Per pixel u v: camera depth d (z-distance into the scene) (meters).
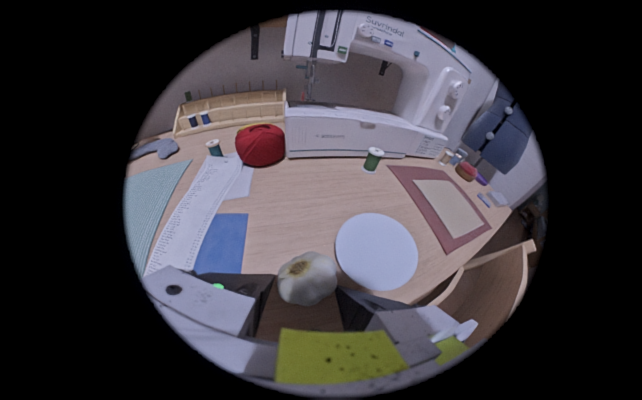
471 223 0.202
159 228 0.103
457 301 0.706
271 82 0.340
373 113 0.258
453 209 0.218
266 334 0.076
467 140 0.535
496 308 0.073
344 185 0.208
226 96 0.281
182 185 0.153
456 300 0.712
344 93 0.444
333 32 0.105
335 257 0.134
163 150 0.182
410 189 0.230
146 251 0.079
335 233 0.152
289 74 0.335
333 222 0.162
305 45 0.114
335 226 0.158
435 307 0.056
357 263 0.128
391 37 0.113
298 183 0.195
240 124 0.313
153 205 0.116
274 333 0.078
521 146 0.301
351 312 0.069
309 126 0.186
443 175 0.305
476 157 0.727
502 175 0.573
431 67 0.160
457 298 0.723
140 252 0.074
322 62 0.178
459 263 0.146
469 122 0.681
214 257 0.107
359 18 0.084
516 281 0.083
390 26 0.095
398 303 0.069
